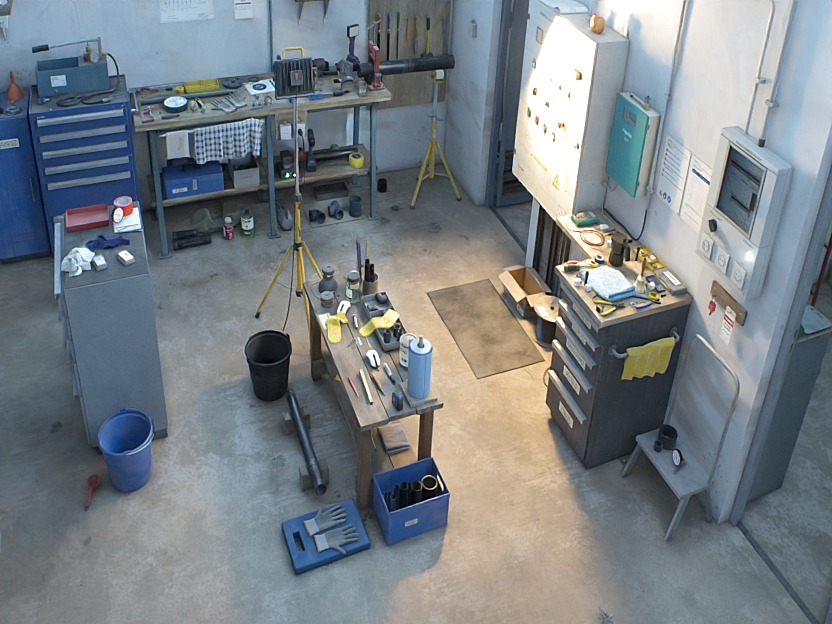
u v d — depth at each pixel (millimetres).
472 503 4288
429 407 3995
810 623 3871
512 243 6353
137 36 5680
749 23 3640
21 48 5364
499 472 4476
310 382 4906
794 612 3915
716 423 4228
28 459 4230
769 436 4250
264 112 5634
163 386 4293
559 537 4163
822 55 3280
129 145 5404
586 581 3966
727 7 3758
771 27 3491
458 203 6770
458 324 5477
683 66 4110
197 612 3641
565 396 4511
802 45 3371
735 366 4035
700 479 4197
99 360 4055
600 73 4504
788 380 4091
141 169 6115
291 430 4552
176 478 4233
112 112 5230
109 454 3964
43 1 5301
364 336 4366
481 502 4299
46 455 4264
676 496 4448
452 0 6661
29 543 3827
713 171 3856
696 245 4046
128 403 4239
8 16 5241
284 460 4403
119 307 3980
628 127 4459
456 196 6860
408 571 3923
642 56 4417
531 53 5076
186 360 4958
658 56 4288
